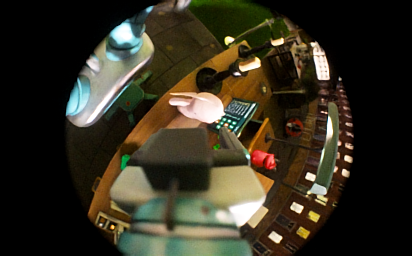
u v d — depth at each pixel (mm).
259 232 3971
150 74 865
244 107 488
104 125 878
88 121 224
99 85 214
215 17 1186
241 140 714
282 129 3308
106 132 907
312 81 2013
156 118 410
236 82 589
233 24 1407
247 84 642
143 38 242
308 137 5484
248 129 732
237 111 493
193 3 876
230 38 1434
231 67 308
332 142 135
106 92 241
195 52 1251
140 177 51
